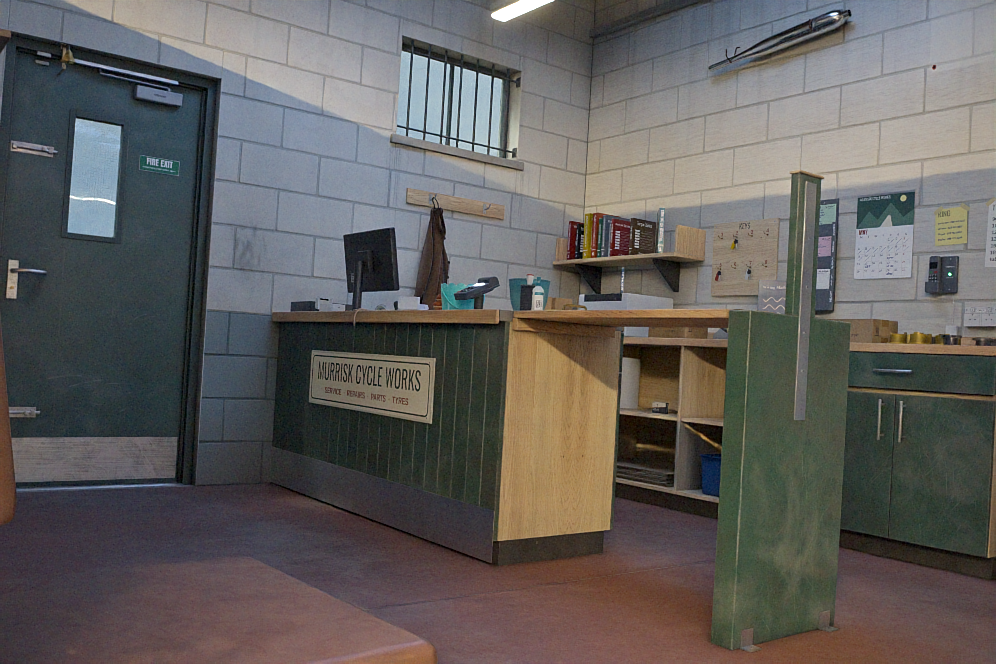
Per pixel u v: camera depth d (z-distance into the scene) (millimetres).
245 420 4712
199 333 4615
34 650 758
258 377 4751
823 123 4665
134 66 4389
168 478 4588
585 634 2464
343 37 5005
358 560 3174
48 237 4223
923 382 3602
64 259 4268
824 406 2620
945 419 3521
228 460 4661
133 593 947
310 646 816
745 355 2408
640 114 5740
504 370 3217
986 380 3402
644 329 5200
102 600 915
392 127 5212
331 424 4254
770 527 2476
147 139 4488
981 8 4031
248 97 4683
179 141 4585
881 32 4428
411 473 3662
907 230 4256
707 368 4769
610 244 5538
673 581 3128
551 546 3368
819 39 4709
